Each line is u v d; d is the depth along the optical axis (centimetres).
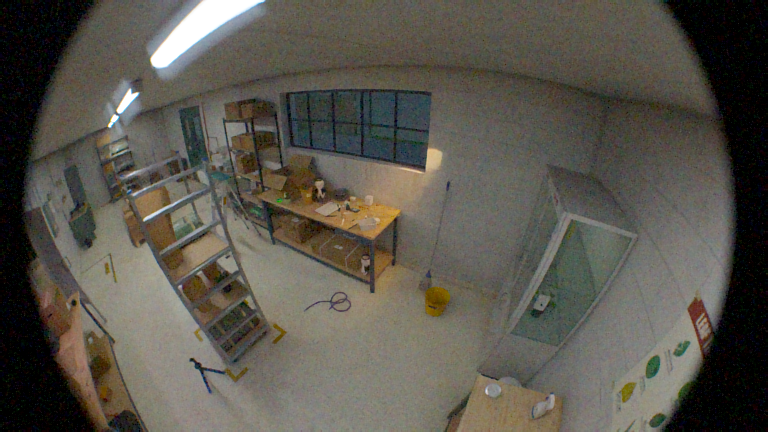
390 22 59.0
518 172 199.9
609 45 32.4
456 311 257.0
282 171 321.1
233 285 191.5
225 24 42.0
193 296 146.9
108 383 101.6
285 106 318.7
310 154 320.4
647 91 52.7
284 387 175.4
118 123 460.6
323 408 162.4
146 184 605.6
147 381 138.8
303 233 331.4
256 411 150.4
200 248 157.6
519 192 207.1
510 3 31.9
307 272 310.6
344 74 241.6
